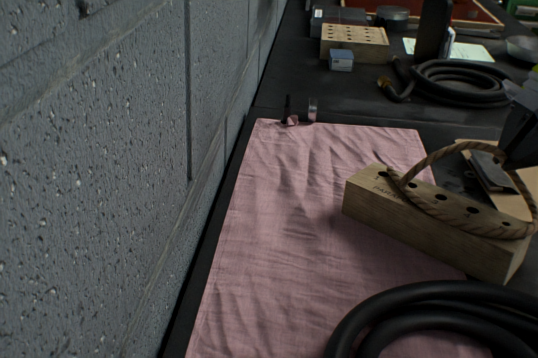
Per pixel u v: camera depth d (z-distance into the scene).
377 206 0.604
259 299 0.505
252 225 0.611
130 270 0.352
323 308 0.500
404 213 0.583
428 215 0.566
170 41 0.395
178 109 0.439
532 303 0.467
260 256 0.562
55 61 0.229
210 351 0.449
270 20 1.227
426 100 1.059
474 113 1.014
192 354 0.445
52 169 0.228
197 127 0.522
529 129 0.587
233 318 0.483
